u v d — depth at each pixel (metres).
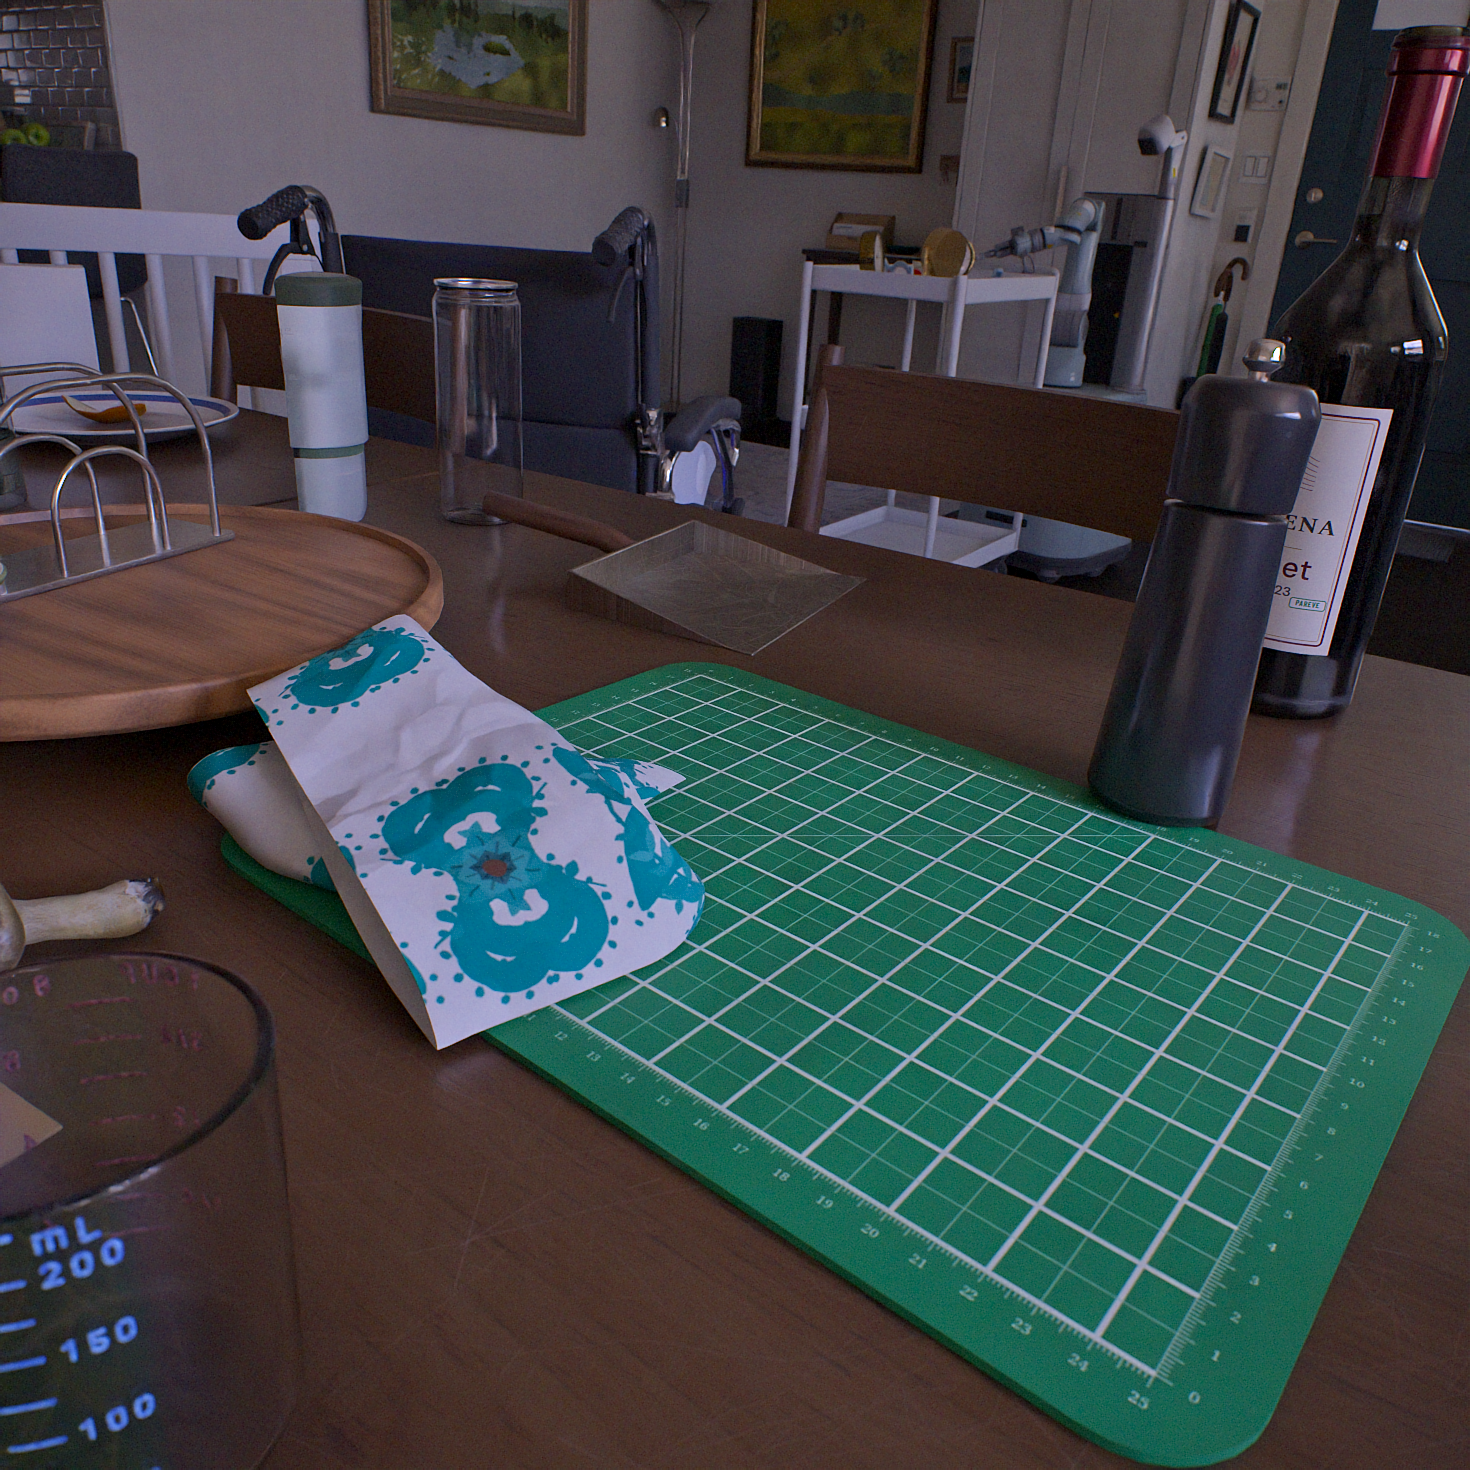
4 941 0.324
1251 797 0.503
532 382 1.616
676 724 0.530
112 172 3.437
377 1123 0.300
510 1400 0.233
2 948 0.324
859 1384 0.241
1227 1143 0.306
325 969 0.357
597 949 0.352
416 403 1.249
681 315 5.777
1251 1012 0.358
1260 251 4.521
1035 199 4.328
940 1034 0.340
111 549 0.614
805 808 0.463
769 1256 0.269
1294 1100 0.323
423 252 1.559
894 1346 0.249
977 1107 0.313
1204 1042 0.344
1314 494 0.542
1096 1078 0.327
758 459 4.940
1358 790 0.515
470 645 0.615
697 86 5.636
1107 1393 0.239
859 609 0.709
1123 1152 0.301
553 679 0.579
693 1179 0.288
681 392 6.190
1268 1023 0.354
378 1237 0.267
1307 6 4.225
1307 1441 0.235
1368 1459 0.232
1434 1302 0.268
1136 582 3.574
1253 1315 0.258
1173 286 4.280
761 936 0.381
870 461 1.068
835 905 0.400
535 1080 0.317
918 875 0.421
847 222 5.309
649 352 1.561
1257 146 4.438
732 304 5.881
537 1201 0.279
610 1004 0.344
